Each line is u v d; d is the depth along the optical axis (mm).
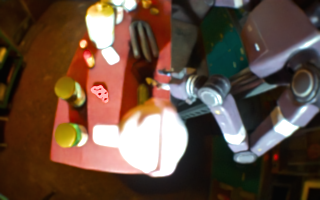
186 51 2015
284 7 168
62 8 1493
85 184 1011
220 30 1647
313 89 119
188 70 371
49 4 1372
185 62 1927
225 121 308
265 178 725
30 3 881
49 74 1195
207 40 2009
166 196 1246
